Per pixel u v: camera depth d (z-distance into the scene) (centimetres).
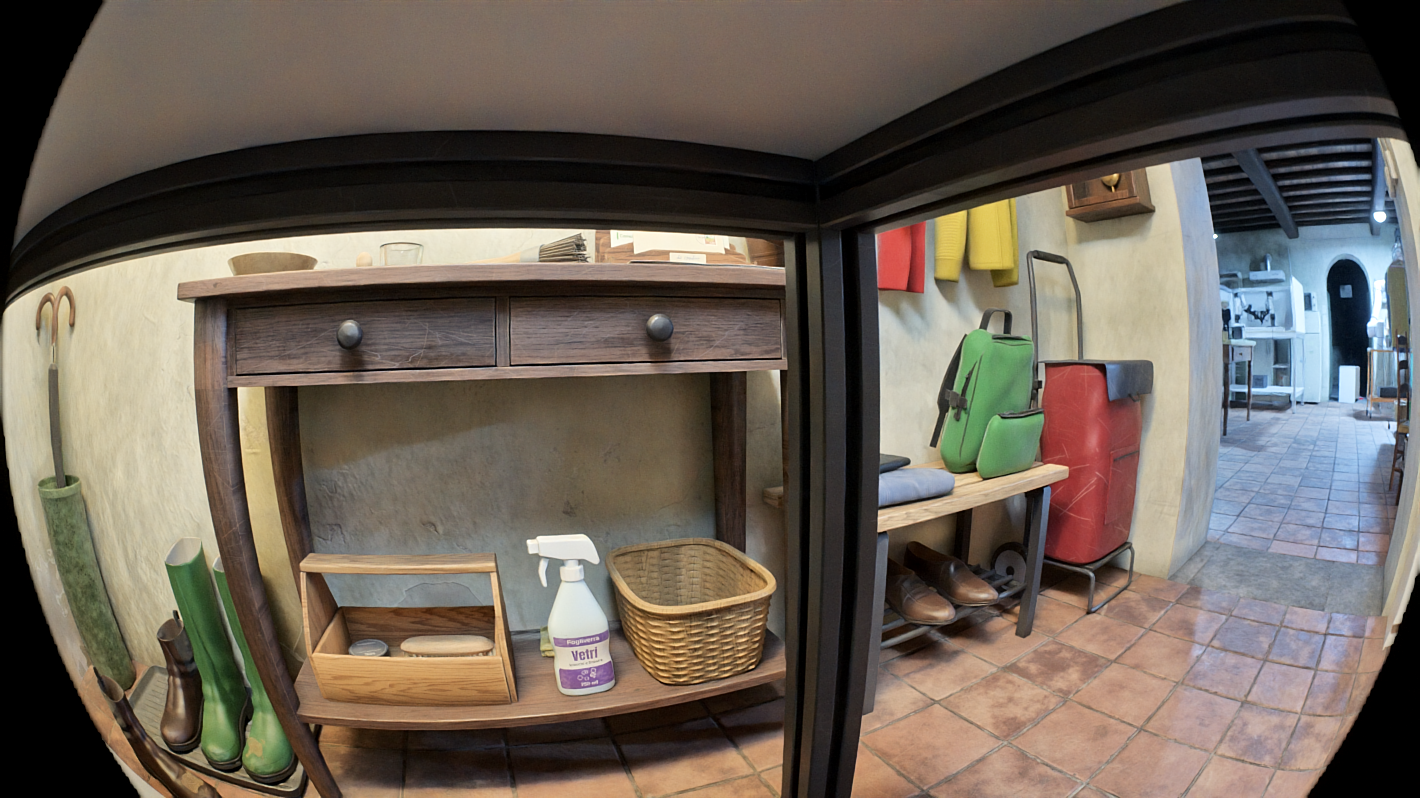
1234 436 301.7
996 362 109.7
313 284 50.6
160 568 61.3
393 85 19.7
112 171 14.1
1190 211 123.6
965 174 23.2
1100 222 145.5
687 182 32.5
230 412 49.3
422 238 87.9
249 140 20.1
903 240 118.4
